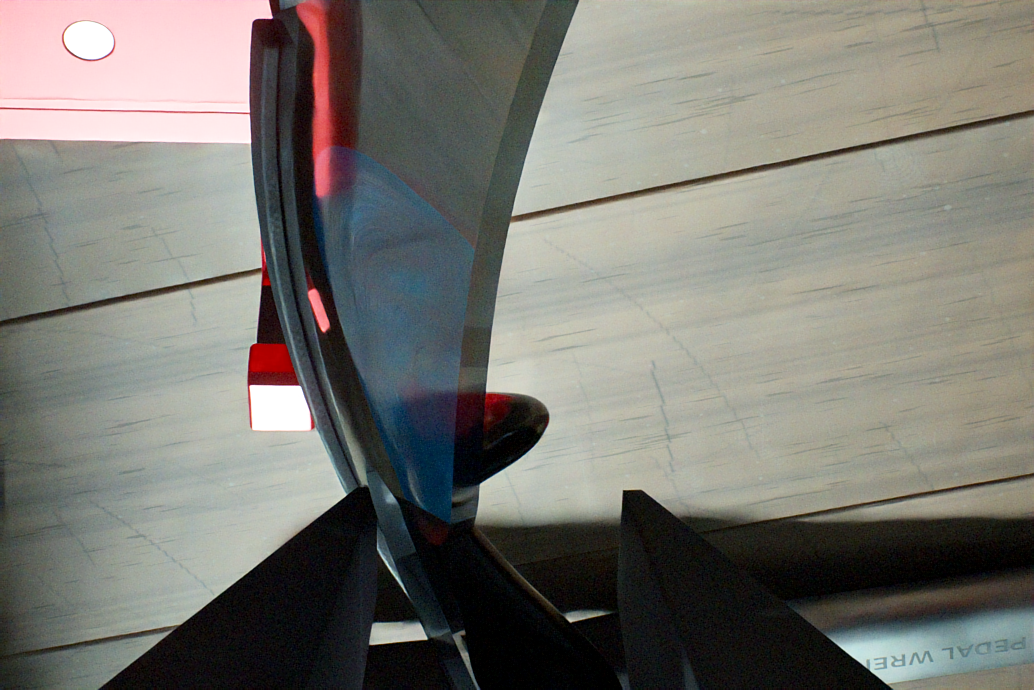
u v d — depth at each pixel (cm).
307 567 20.4
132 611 62.6
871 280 54.9
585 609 62.4
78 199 53.6
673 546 20.8
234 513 60.2
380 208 18.5
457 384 17.0
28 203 53.7
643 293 55.3
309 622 19.5
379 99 18.6
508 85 16.6
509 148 16.6
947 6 50.0
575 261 54.7
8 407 57.9
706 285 55.1
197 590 62.0
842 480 59.2
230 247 54.5
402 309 18.1
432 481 17.8
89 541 60.9
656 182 53.1
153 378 57.2
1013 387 57.0
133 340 56.4
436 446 17.6
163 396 57.6
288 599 19.8
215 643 19.1
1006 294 55.1
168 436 58.4
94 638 63.3
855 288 55.1
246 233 54.2
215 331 56.2
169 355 56.7
